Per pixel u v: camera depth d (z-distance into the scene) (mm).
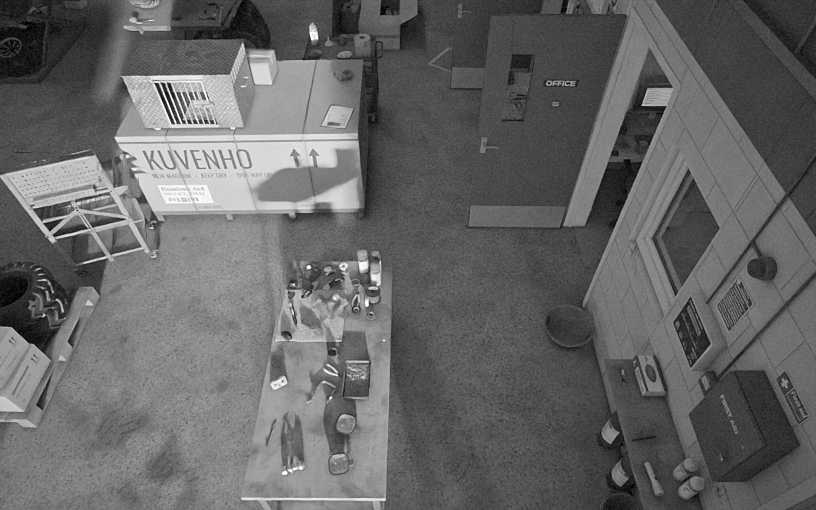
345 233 5126
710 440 2355
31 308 3972
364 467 2809
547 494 3544
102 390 4069
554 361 4198
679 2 2918
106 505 3525
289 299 3526
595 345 4244
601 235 5080
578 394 4012
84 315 4501
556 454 3718
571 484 3585
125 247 4846
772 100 2164
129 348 4309
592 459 3693
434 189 5527
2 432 3858
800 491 1994
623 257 3693
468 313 4504
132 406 3981
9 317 3896
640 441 2907
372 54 5721
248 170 4775
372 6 7490
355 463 2823
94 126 6299
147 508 3510
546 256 4913
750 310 2303
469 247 4994
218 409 3959
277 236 5108
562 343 4155
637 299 3457
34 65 7016
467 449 3747
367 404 3041
